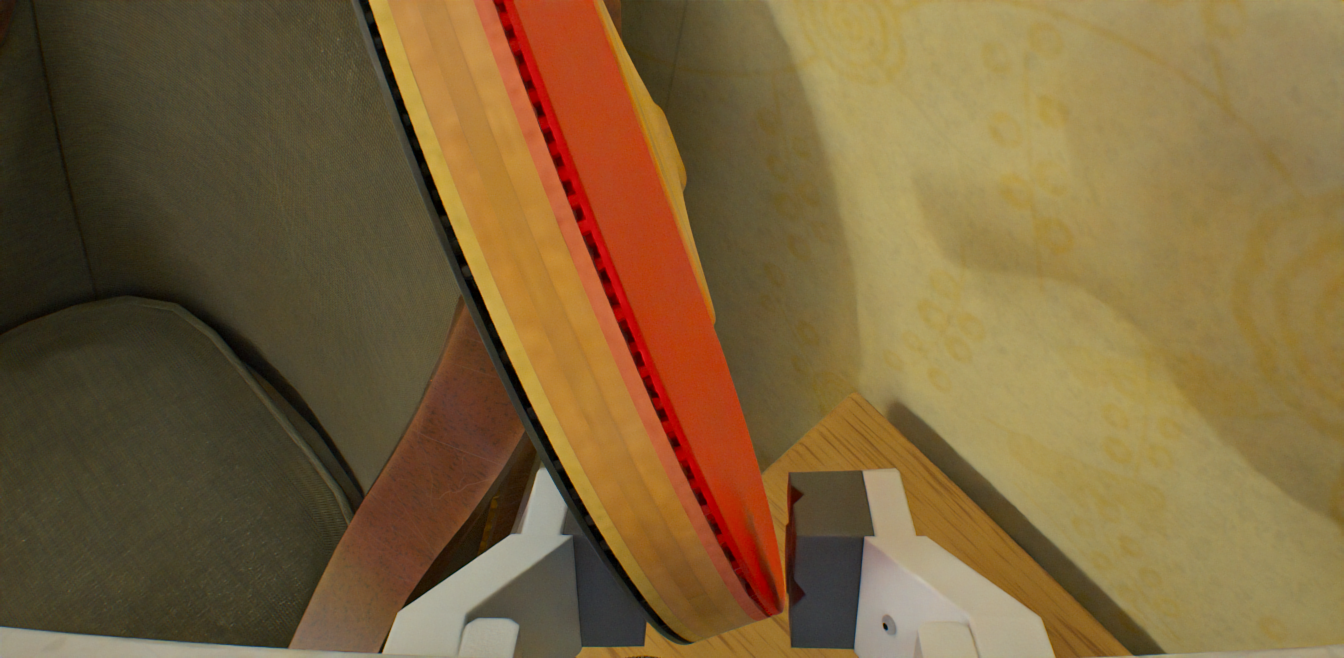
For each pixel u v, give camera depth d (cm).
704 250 56.1
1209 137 30.4
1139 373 38.1
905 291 45.7
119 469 75.6
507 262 9.3
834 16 39.4
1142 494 41.6
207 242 78.0
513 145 9.1
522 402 9.8
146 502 74.7
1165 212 33.3
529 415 9.9
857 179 43.9
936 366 47.1
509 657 11.0
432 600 11.9
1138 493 41.7
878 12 37.6
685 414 10.8
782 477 46.3
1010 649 10.9
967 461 49.4
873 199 43.8
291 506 77.9
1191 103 30.3
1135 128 32.3
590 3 21.9
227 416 80.6
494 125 9.0
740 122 47.5
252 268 75.0
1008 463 47.1
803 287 51.3
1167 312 35.5
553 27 11.7
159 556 72.9
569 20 14.4
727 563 11.5
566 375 9.7
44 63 68.4
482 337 9.5
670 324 12.9
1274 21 26.8
